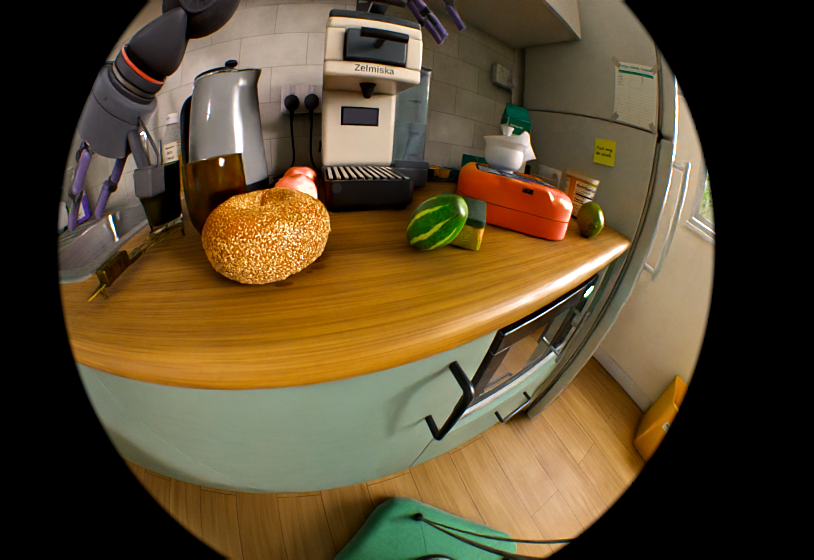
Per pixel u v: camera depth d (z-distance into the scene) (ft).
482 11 1.325
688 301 1.026
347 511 1.391
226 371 0.278
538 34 1.341
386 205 0.962
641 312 2.091
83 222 0.749
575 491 1.030
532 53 1.737
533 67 1.812
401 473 1.880
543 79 1.746
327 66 0.683
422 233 0.556
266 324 0.367
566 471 1.376
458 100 2.061
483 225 0.650
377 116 1.118
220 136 0.767
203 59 1.066
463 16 1.516
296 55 1.407
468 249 0.702
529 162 2.298
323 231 0.532
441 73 1.870
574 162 1.680
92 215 0.913
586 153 1.510
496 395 1.360
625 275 1.216
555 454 1.688
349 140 1.140
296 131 1.730
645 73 0.547
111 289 0.299
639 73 0.611
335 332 0.375
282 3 1.094
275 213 0.439
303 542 0.924
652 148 0.768
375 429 0.692
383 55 0.697
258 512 1.095
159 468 0.577
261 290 0.450
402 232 0.788
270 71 1.395
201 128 0.709
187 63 1.003
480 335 0.453
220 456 0.543
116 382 0.227
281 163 1.806
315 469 0.837
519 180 0.874
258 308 0.400
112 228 0.956
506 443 2.084
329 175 0.898
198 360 0.265
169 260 0.495
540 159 2.125
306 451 0.653
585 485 1.021
